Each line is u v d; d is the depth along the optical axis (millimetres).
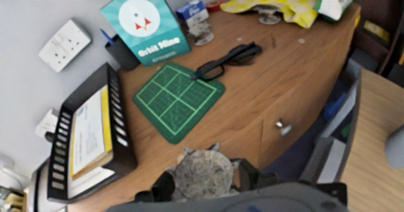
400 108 115
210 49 322
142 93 333
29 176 589
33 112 426
